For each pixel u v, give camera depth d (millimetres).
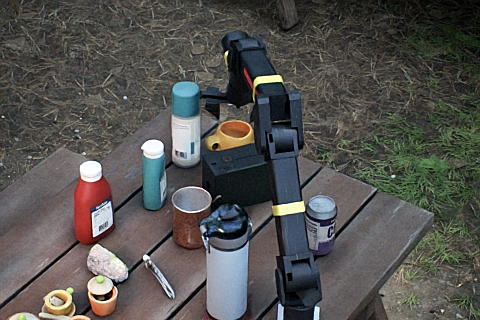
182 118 2542
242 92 2434
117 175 2603
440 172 3845
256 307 2280
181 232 2388
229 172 2444
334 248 2423
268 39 4490
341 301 2298
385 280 2387
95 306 2233
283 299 2163
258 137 2169
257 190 2507
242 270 2156
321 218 2332
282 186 2160
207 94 2486
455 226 3629
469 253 3529
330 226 2350
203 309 2273
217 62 4352
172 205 2523
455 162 3892
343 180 2606
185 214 2352
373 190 2579
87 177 2328
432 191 3764
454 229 3614
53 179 3094
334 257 2401
